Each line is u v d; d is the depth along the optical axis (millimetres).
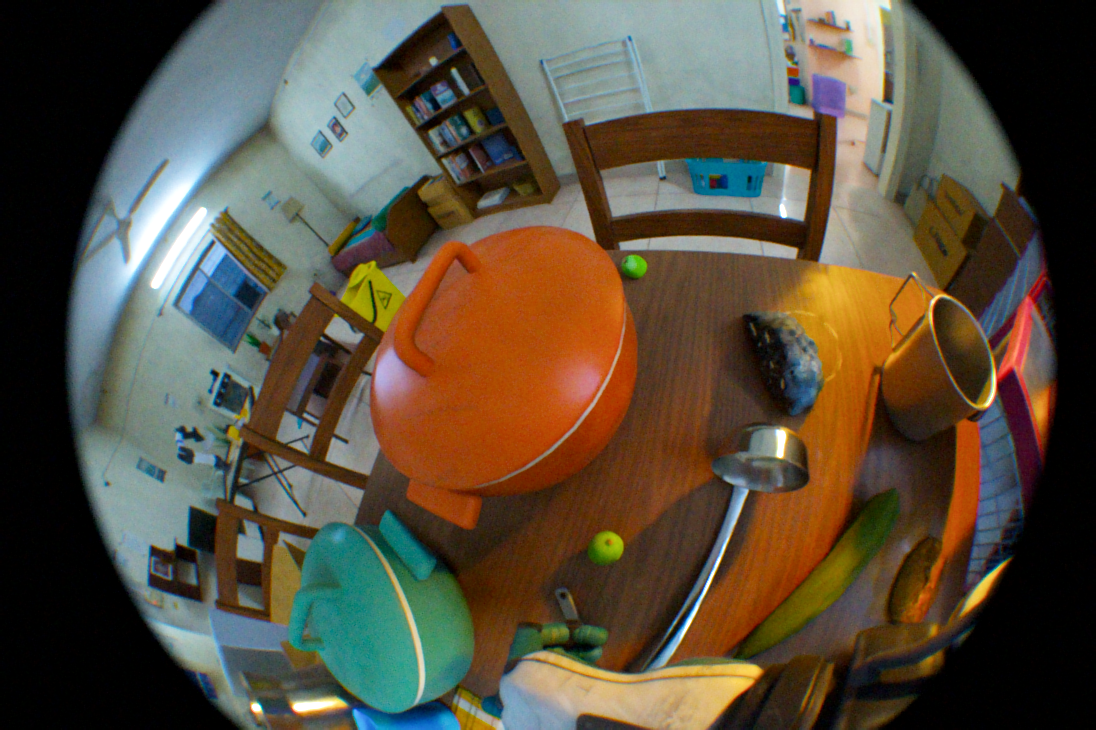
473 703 118
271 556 380
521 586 189
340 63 1048
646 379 251
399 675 81
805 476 126
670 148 317
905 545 69
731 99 1037
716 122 258
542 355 149
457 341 174
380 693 66
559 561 193
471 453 140
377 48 1003
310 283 2947
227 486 862
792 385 172
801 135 203
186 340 1284
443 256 175
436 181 2082
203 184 1020
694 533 170
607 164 363
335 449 1532
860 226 924
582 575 181
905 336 118
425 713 91
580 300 161
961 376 67
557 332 153
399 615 114
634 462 217
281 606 282
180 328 1184
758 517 156
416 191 2239
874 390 150
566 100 1418
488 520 232
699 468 195
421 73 1143
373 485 301
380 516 272
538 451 137
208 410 1586
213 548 699
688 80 1044
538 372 145
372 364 1817
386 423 170
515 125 1480
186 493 894
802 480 129
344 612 107
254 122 1195
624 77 1165
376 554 147
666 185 1640
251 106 889
